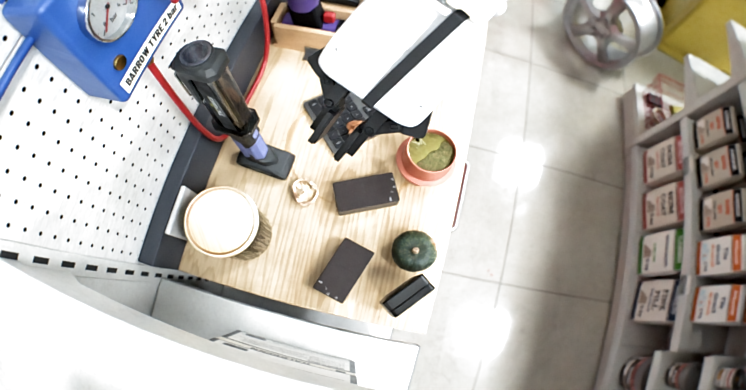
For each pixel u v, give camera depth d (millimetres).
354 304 621
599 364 1441
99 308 249
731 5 1413
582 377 1432
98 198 397
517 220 1620
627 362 1308
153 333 244
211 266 620
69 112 312
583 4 1683
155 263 524
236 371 240
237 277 618
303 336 599
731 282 1090
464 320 1483
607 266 1587
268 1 668
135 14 278
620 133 1798
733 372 749
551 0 2038
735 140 1094
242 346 475
